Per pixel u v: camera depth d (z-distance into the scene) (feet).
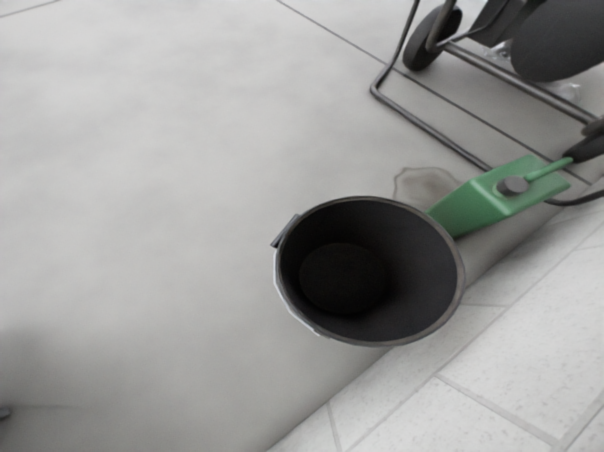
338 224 1.773
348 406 1.506
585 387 0.748
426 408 1.082
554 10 1.911
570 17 1.878
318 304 2.010
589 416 0.673
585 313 1.013
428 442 0.916
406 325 1.297
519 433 0.745
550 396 0.790
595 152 2.213
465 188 1.696
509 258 2.068
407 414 1.122
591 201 2.090
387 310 1.693
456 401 1.012
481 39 2.626
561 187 1.597
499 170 1.647
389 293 1.925
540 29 2.036
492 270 2.059
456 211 1.879
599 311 0.977
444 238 1.335
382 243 1.913
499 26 2.452
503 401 0.878
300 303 1.395
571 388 0.771
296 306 1.192
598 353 0.821
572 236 1.717
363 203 1.467
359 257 2.169
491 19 2.402
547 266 1.554
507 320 1.299
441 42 2.706
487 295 1.702
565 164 1.507
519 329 1.175
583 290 1.146
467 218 1.826
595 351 0.834
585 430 0.650
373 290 2.056
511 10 2.313
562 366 0.859
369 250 2.169
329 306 2.004
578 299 1.112
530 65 2.236
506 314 1.355
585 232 1.652
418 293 1.532
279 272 1.257
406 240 1.645
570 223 1.943
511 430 0.768
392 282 1.961
